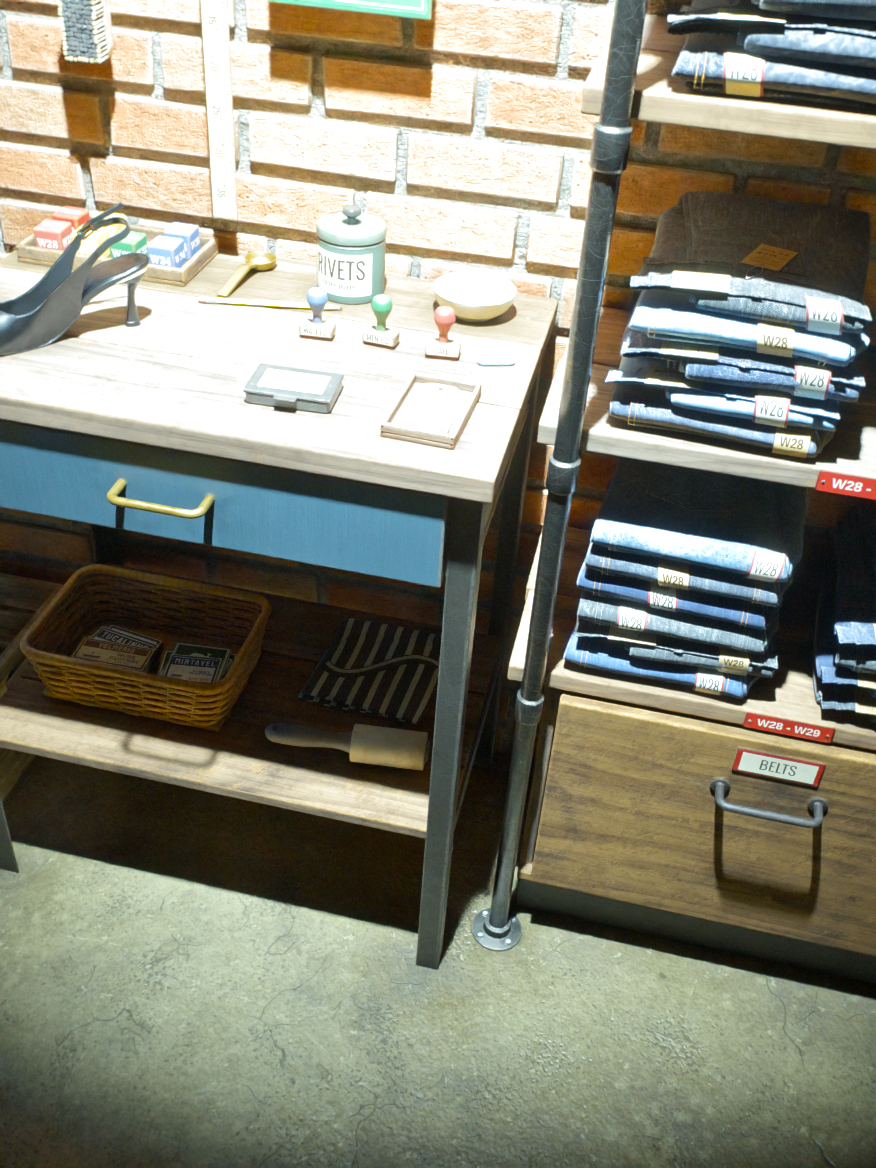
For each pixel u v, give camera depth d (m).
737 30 1.007
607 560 1.317
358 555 1.233
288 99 1.423
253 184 1.495
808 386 1.136
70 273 1.315
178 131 1.475
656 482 1.396
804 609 1.558
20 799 1.862
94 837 1.810
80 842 1.801
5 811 1.841
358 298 1.431
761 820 1.473
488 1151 1.455
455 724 1.364
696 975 1.676
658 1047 1.582
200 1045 1.545
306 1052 1.546
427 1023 1.590
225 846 1.811
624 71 0.980
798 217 1.291
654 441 1.211
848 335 1.143
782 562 1.267
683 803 1.485
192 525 1.259
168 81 1.439
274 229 1.536
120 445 1.217
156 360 1.288
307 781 1.554
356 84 1.394
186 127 1.469
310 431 1.185
